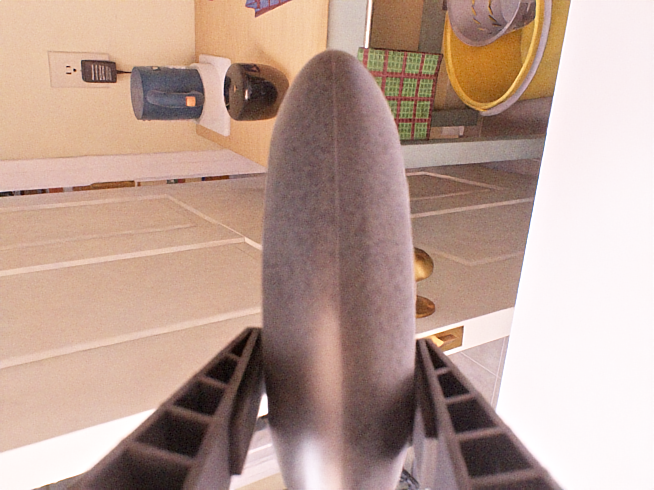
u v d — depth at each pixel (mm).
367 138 96
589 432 473
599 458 469
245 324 562
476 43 1306
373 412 86
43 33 1087
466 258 800
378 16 1476
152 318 578
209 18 1155
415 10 1533
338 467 85
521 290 513
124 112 1215
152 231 929
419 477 85
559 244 473
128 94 1207
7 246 819
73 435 386
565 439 495
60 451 384
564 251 470
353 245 89
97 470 67
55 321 566
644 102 400
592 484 478
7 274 710
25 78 1096
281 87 894
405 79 914
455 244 869
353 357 86
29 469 375
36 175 1151
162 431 81
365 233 90
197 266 742
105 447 401
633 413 438
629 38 402
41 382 448
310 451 86
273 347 91
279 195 95
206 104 1105
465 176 1507
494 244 874
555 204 471
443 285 683
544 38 1206
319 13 844
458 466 71
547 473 71
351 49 917
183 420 81
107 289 655
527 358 518
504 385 546
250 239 866
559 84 453
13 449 367
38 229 906
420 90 939
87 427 391
